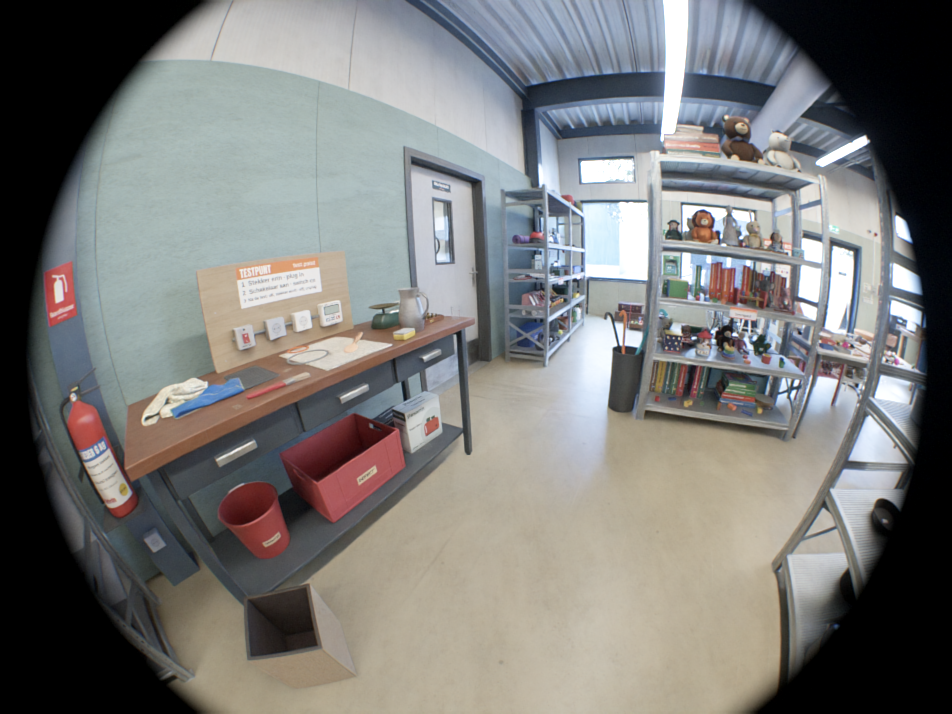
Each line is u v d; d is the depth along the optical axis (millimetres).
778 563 700
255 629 533
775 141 1082
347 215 1662
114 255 597
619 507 1350
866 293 2650
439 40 1975
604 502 1401
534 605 910
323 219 1523
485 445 1996
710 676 434
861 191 2007
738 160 1229
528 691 581
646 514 1269
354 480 1214
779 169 1078
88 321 530
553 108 3566
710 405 1944
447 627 837
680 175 1796
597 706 482
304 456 1335
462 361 1687
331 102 1320
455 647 758
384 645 747
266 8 671
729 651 490
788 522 908
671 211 4761
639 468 1614
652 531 1160
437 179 2496
